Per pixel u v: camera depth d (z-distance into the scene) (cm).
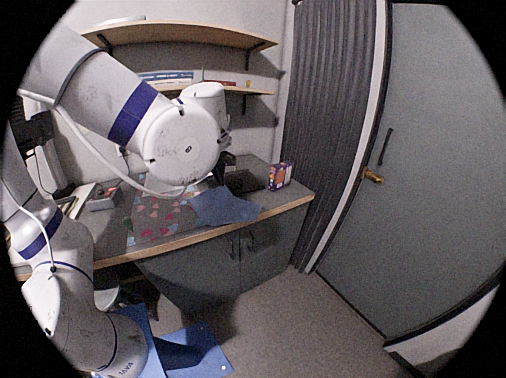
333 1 38.9
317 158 83.6
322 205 87.5
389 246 64.8
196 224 50.1
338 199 79.0
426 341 27.8
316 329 78.4
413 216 52.3
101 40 26.6
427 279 42.8
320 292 106.0
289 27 75.4
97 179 63.7
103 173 65.2
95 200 43.6
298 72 77.3
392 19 29.4
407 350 36.1
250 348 67.1
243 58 80.3
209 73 75.6
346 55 50.0
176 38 51.5
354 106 57.8
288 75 93.1
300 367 54.5
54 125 33.9
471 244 24.3
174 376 40.0
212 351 61.4
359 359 51.4
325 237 99.0
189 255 50.7
